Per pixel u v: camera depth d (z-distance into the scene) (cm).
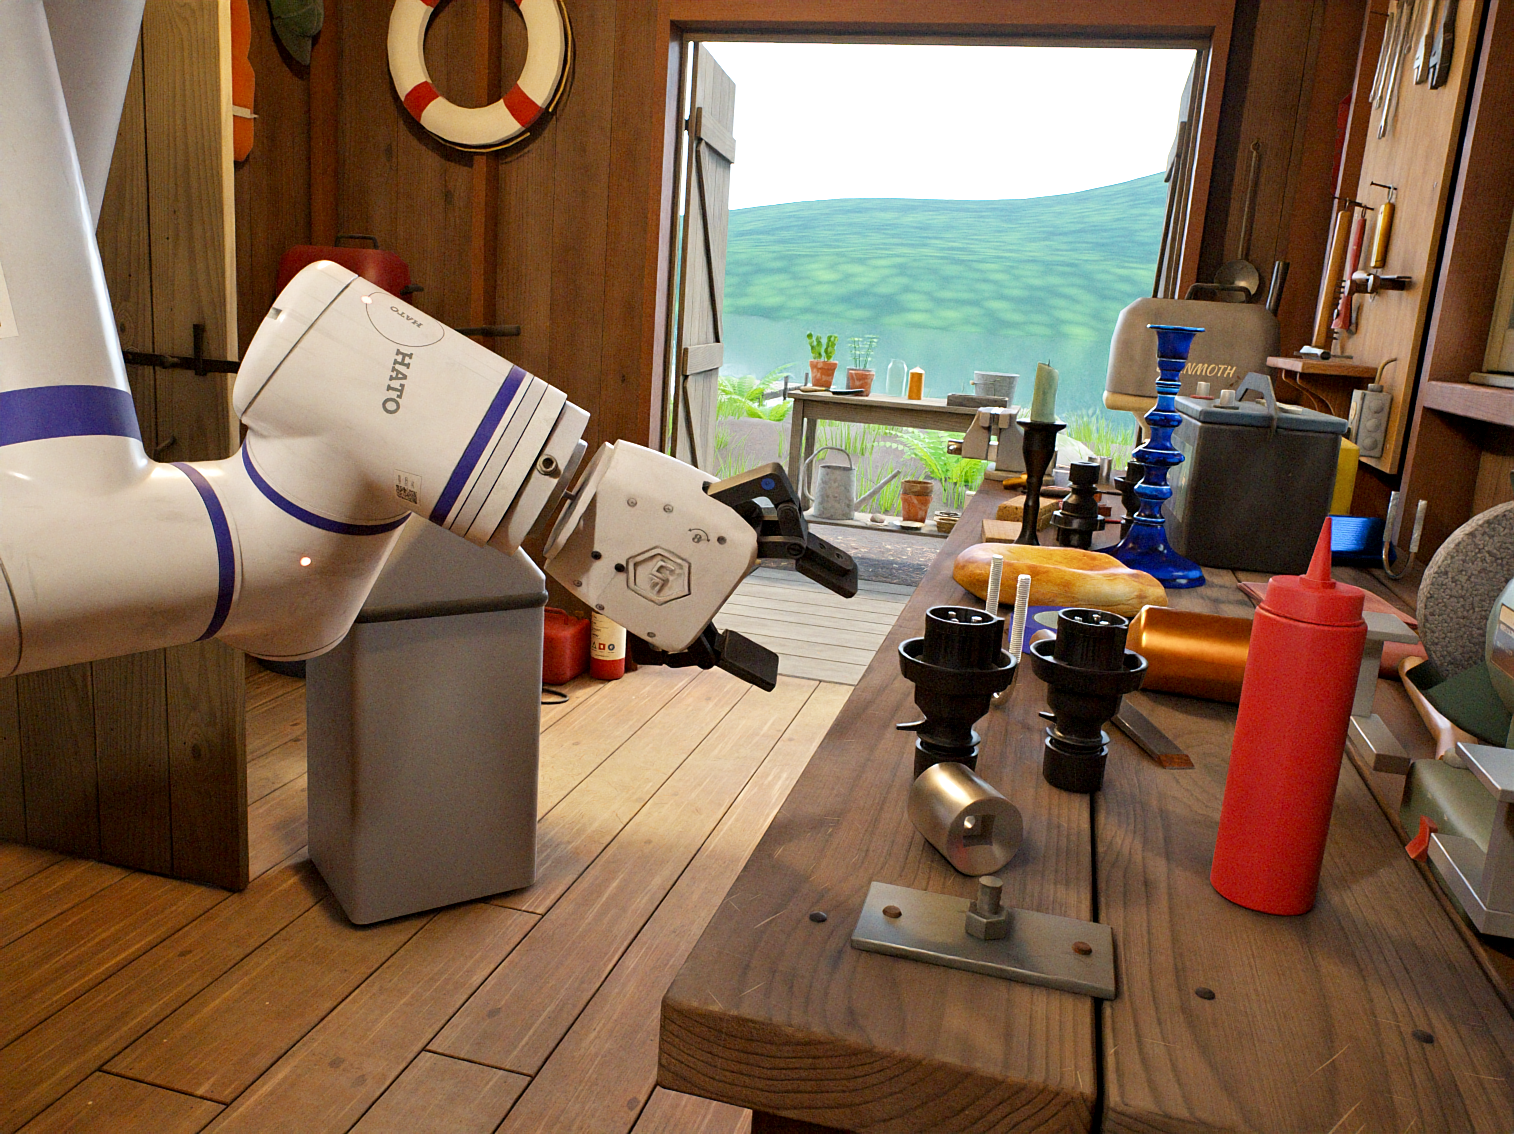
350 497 64.1
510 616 224.2
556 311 379.9
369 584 71.5
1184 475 157.6
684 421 398.4
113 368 61.5
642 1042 194.2
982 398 537.3
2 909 220.0
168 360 208.0
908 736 84.1
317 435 61.7
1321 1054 49.9
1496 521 74.9
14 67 59.9
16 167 59.0
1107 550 145.4
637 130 362.3
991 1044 49.0
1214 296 329.0
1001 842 64.2
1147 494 142.1
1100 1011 53.5
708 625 74.0
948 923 57.3
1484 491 173.5
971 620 73.6
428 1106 175.6
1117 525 181.2
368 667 210.6
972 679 70.8
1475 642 76.5
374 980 206.1
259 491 64.7
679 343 382.8
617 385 379.2
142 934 215.1
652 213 356.7
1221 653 94.0
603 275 373.6
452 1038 191.7
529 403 63.8
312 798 239.8
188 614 62.1
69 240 60.5
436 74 375.6
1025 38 332.3
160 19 200.6
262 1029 190.6
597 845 262.3
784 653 417.3
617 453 65.8
